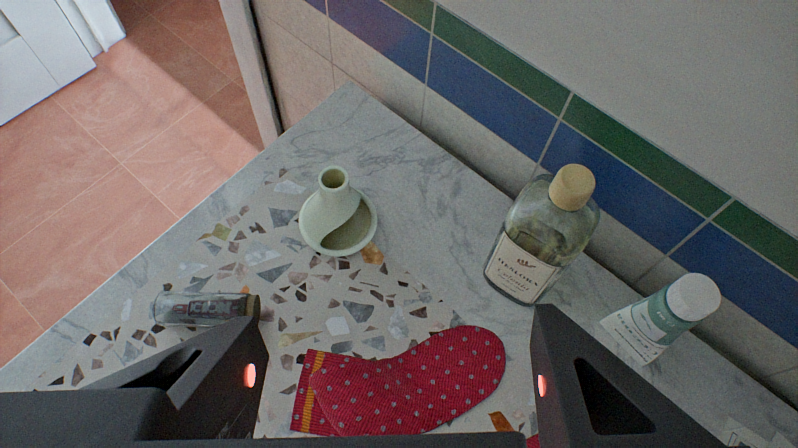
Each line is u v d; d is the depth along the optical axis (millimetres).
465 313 495
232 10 719
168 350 114
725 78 332
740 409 467
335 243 514
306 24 632
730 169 374
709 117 358
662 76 361
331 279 502
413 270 512
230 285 495
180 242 514
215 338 119
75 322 476
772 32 295
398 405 439
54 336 470
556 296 506
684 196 417
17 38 1391
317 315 486
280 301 490
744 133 348
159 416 84
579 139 454
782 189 357
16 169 1455
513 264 442
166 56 1653
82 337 470
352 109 593
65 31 1475
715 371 481
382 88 614
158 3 1752
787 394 493
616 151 435
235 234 518
